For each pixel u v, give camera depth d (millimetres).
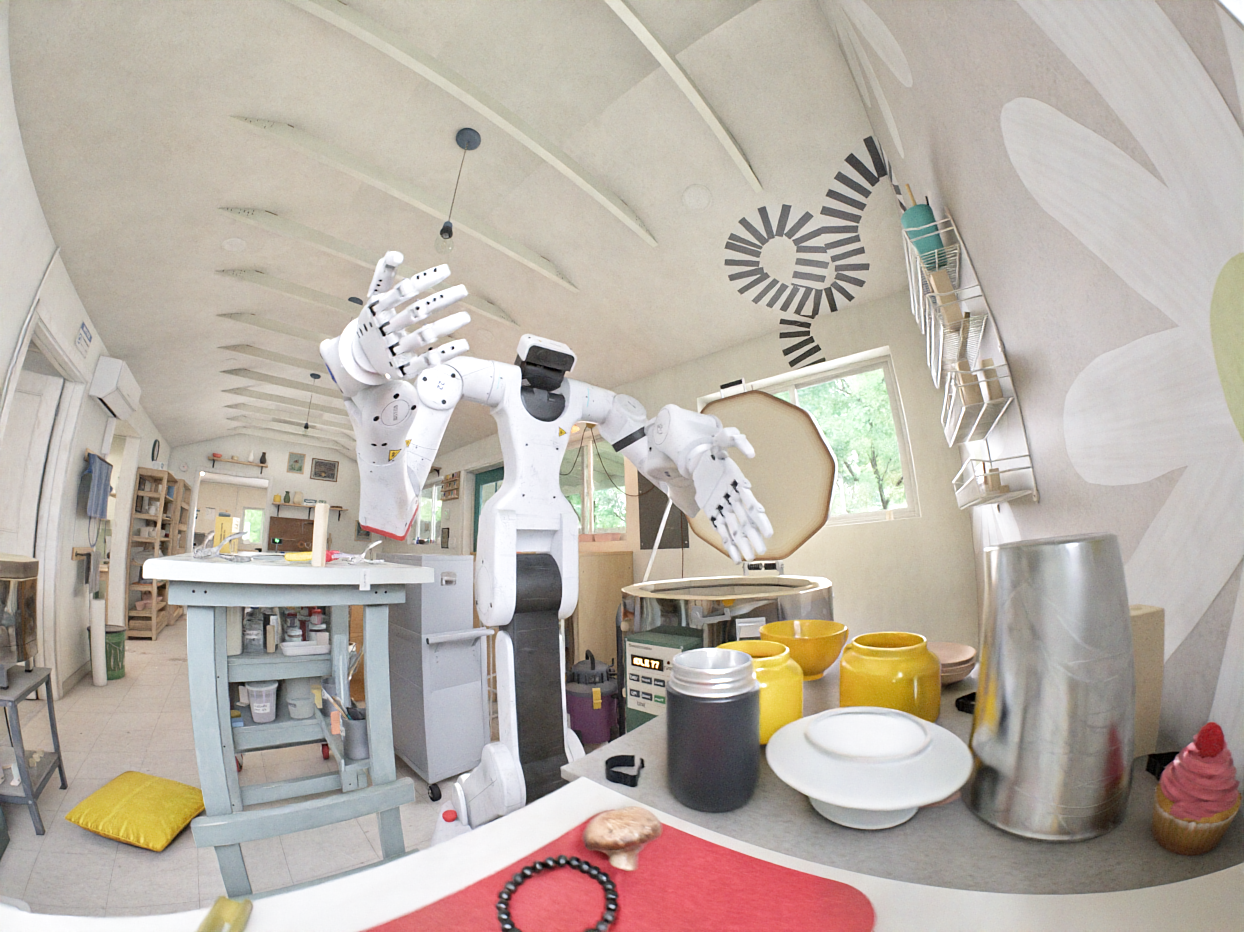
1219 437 115
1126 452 251
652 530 2698
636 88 1327
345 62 979
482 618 804
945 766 189
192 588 632
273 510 5205
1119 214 171
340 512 6019
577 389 925
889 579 1694
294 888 590
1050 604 174
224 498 7354
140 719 1311
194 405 3300
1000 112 293
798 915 132
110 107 566
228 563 662
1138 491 234
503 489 863
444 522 4844
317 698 1280
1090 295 263
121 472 2607
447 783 1506
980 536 1245
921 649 341
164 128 797
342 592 888
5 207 430
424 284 280
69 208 755
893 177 1223
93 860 400
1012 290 492
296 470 5556
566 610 850
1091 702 138
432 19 947
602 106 1418
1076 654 154
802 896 144
